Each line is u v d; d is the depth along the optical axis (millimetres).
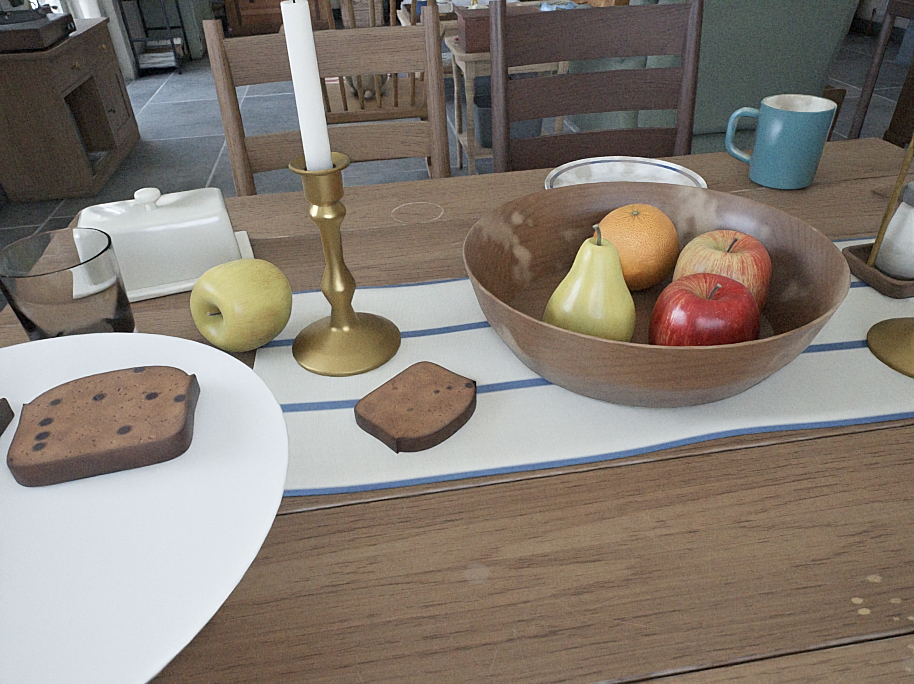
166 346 407
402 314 611
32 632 251
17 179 2901
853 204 776
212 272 534
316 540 403
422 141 1128
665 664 332
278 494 300
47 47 2724
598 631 347
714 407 488
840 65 4442
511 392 511
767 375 451
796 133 775
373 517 416
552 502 420
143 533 288
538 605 361
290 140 1099
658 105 1174
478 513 415
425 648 343
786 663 330
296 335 588
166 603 259
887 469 433
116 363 395
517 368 536
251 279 534
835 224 734
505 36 1078
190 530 289
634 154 1209
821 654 333
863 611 350
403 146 1133
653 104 1174
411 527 408
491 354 554
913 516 401
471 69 2555
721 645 339
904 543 386
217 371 385
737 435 464
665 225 566
